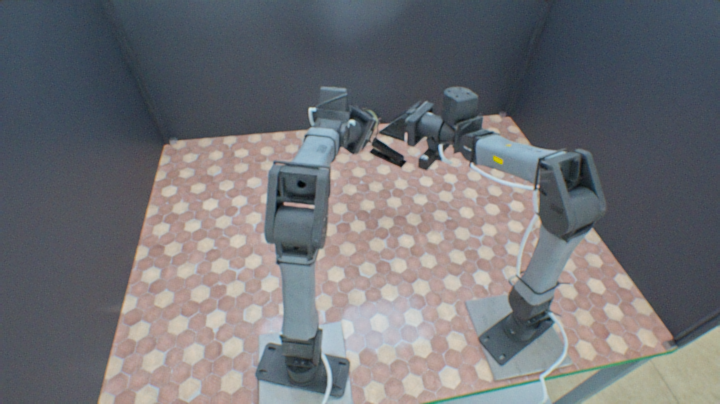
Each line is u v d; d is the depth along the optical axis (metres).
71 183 0.744
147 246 1.004
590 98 1.071
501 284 0.977
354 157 1.283
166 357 0.816
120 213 0.926
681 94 0.816
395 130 0.929
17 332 0.569
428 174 1.244
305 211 0.576
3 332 0.543
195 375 0.794
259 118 1.297
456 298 0.944
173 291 0.921
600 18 1.005
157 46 1.064
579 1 1.070
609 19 0.977
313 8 1.071
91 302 0.765
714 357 1.786
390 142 1.347
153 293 0.915
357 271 0.983
